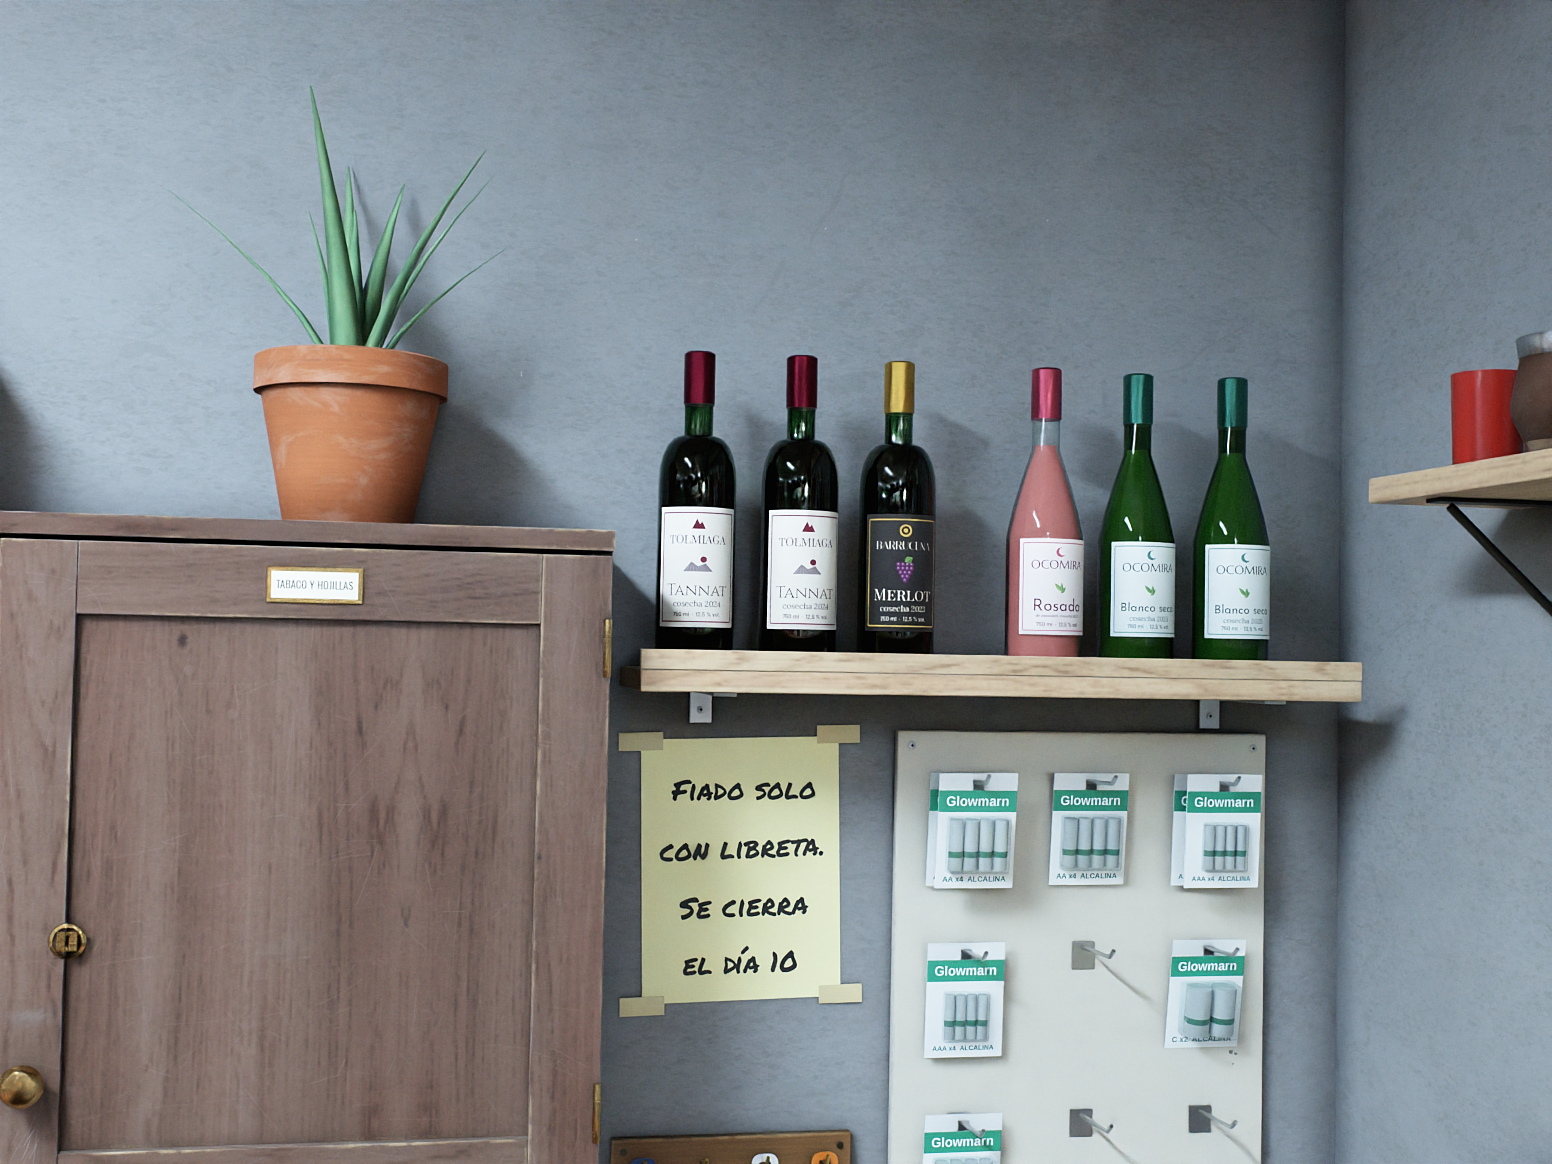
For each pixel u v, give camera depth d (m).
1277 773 1.853
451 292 1.706
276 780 1.455
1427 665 1.703
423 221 1.703
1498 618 1.592
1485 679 1.609
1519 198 1.577
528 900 1.491
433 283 1.703
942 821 1.721
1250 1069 1.823
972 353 1.804
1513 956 1.556
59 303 1.637
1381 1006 1.769
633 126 1.744
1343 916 1.848
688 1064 1.727
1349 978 1.832
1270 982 1.845
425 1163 1.461
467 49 1.716
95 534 1.427
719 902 1.736
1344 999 1.841
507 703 1.493
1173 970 1.795
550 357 1.722
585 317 1.730
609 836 1.719
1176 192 1.851
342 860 1.463
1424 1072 1.690
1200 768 1.822
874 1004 1.764
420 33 1.708
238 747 1.450
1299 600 1.864
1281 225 1.873
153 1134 1.429
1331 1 1.892
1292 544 1.864
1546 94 1.542
